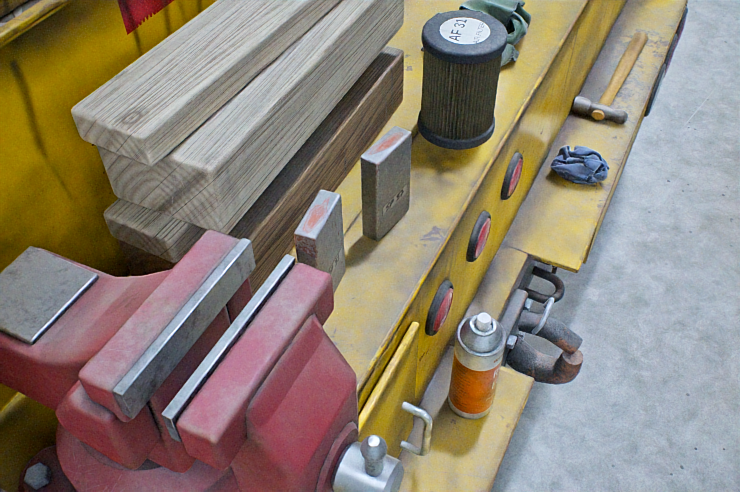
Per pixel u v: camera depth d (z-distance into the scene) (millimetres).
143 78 681
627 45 1724
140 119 638
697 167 2360
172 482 612
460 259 999
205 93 677
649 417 1745
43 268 626
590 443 1700
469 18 947
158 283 552
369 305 816
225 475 646
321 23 818
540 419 1744
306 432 496
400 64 1012
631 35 1754
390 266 856
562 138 1488
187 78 680
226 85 703
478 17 949
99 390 463
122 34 715
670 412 1753
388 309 812
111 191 776
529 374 1264
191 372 549
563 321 1942
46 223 705
